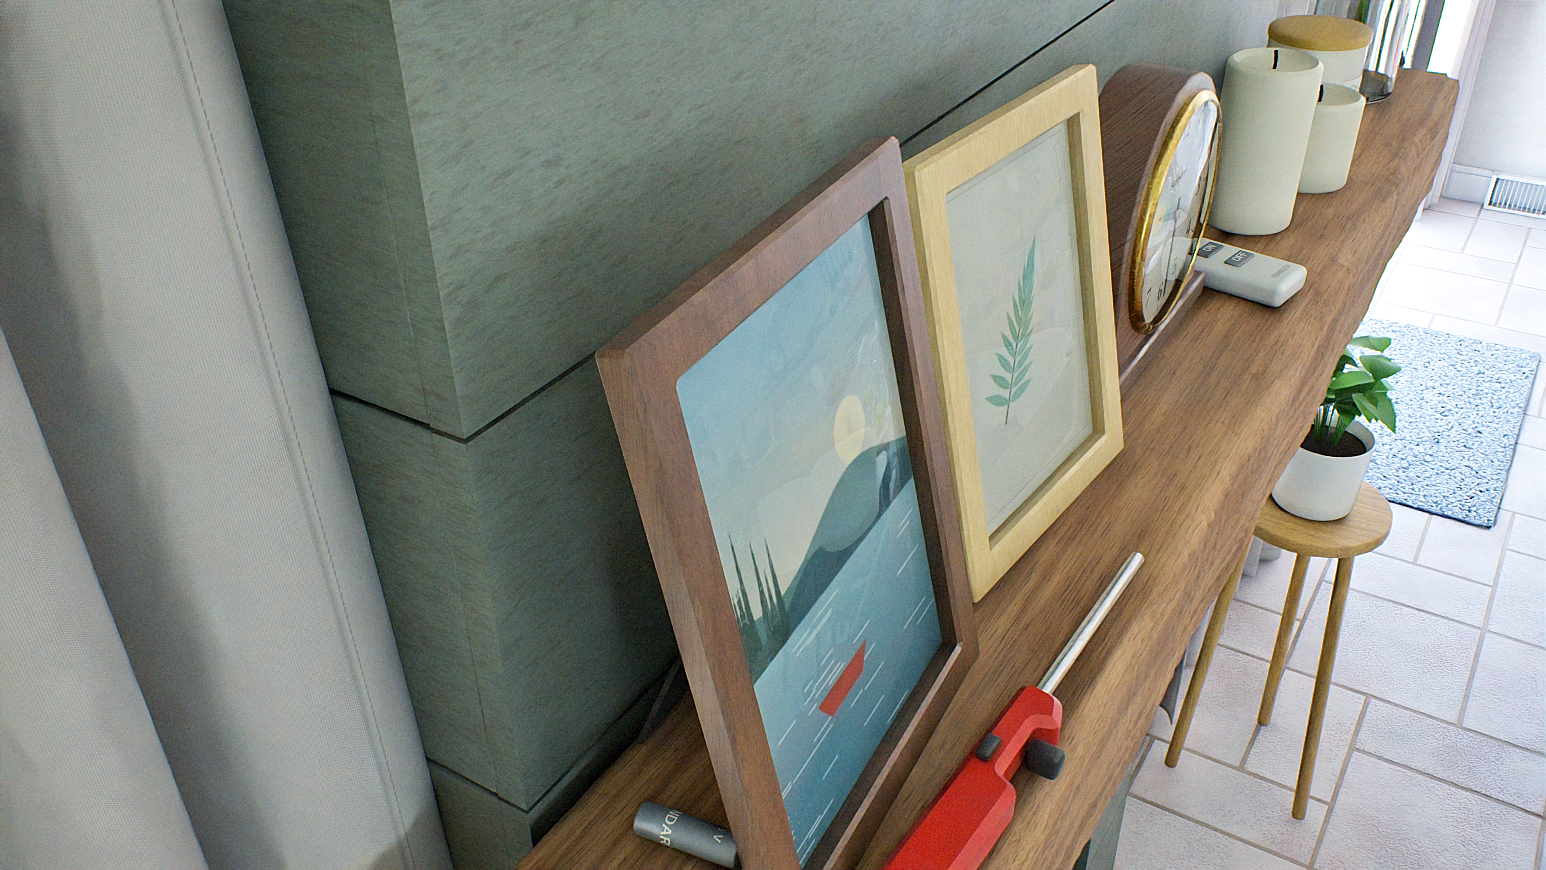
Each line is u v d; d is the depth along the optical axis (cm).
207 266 40.8
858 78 63.4
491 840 59.2
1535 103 415.2
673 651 63.5
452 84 40.8
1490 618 263.9
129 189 38.5
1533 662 253.1
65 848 42.2
